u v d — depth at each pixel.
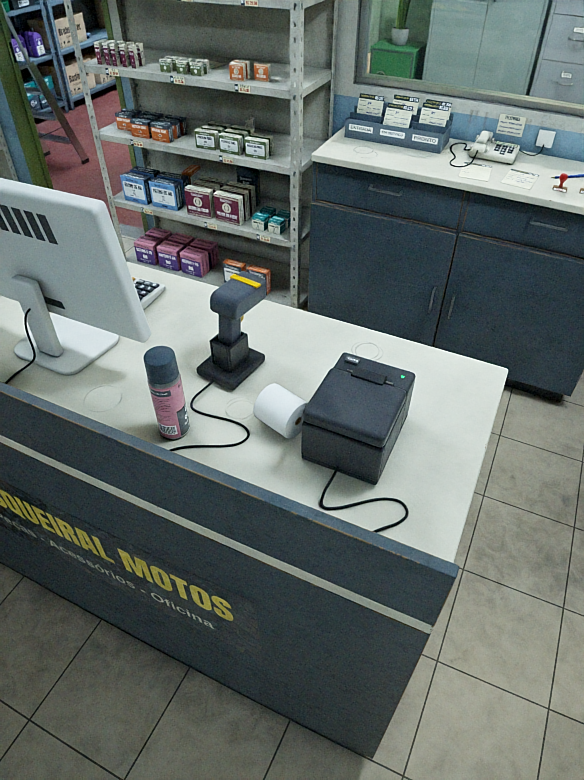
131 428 1.062
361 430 0.888
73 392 1.133
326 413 0.912
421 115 2.155
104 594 1.445
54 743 1.467
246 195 2.573
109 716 1.520
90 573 1.373
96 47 2.325
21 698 1.549
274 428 1.023
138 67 2.318
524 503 2.034
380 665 0.956
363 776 1.417
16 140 3.352
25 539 1.445
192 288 1.404
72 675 1.598
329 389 0.953
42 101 4.982
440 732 1.491
